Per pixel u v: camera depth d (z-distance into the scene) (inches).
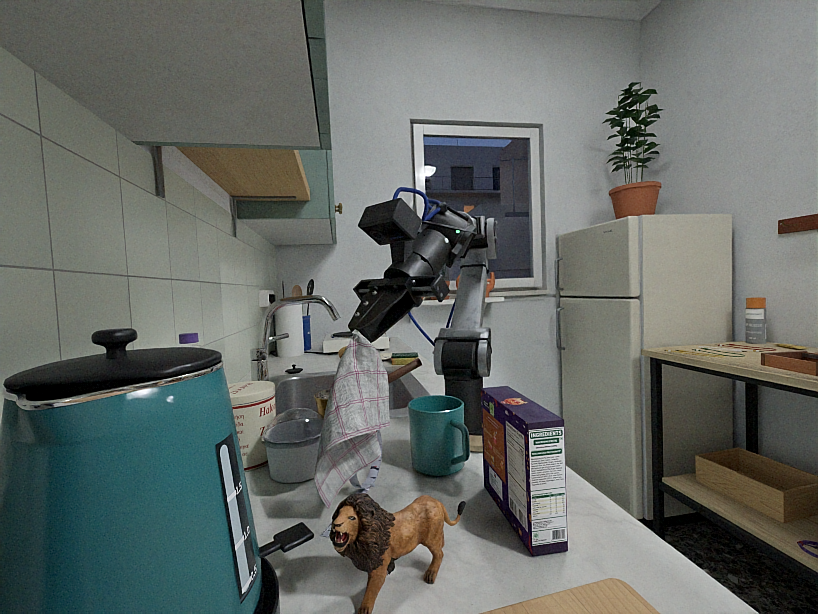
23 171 15.49
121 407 8.34
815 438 60.20
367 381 16.63
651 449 67.49
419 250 19.38
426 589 12.74
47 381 8.58
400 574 13.45
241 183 41.04
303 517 17.12
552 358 88.59
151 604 8.37
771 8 63.34
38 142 16.36
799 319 61.38
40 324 15.92
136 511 8.36
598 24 87.51
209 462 9.71
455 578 13.16
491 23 82.89
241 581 10.18
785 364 45.96
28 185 15.70
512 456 15.27
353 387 16.04
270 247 71.23
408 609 11.98
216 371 10.57
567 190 87.68
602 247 71.89
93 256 19.55
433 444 19.97
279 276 76.77
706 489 59.72
